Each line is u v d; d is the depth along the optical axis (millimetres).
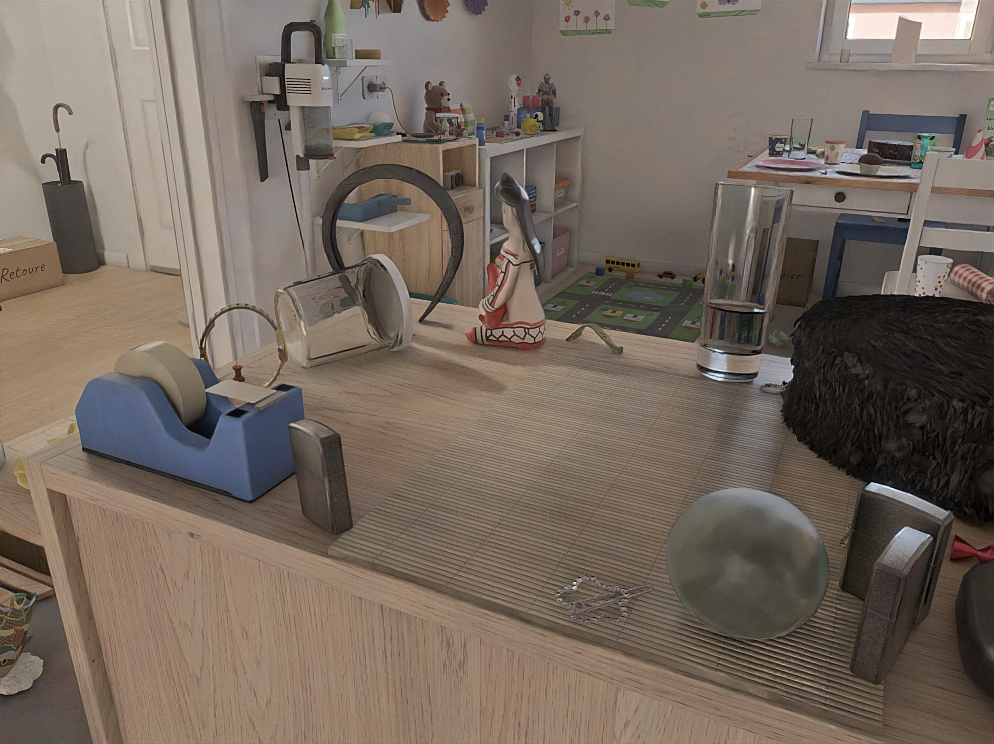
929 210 2434
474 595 372
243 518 438
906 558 307
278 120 2490
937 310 500
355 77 2819
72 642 554
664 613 361
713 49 3741
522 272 674
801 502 452
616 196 4190
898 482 457
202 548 469
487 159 3028
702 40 3749
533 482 470
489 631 371
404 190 2852
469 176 3031
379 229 2623
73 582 532
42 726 688
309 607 443
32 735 678
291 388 474
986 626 326
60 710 705
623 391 598
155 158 3871
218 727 529
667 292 3868
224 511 445
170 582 496
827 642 344
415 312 787
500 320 692
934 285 2220
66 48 3875
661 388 604
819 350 498
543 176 3705
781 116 3710
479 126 3046
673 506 447
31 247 3709
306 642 455
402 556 400
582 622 355
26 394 2662
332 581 408
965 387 423
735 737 344
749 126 3786
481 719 412
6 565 900
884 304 524
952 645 349
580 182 4024
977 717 311
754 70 3694
